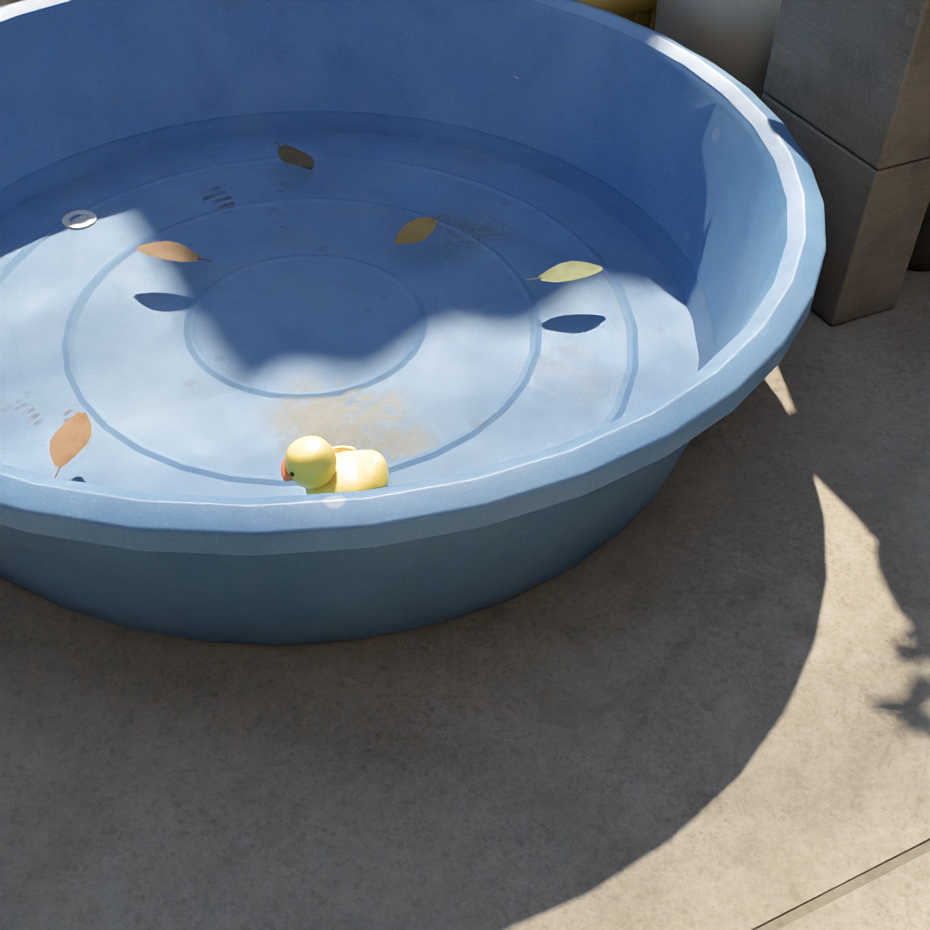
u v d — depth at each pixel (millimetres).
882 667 992
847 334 1328
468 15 1465
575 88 1433
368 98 1542
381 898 833
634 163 1396
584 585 1048
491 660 985
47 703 942
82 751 911
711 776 912
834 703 964
